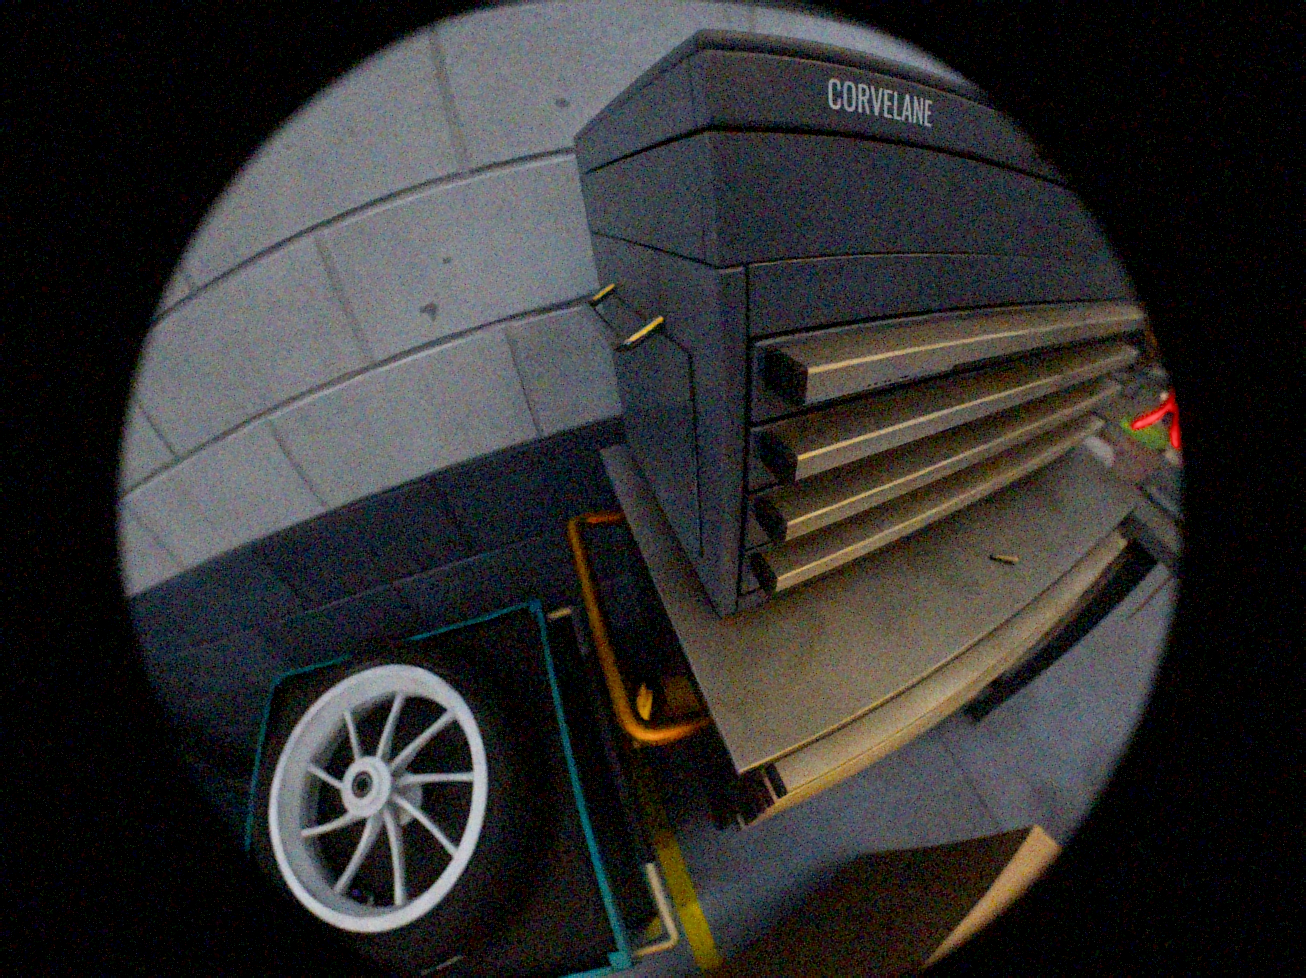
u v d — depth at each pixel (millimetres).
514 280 482
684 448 313
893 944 331
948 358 213
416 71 277
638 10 294
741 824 707
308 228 344
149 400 353
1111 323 255
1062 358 301
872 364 198
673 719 378
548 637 790
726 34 103
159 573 504
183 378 366
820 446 231
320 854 475
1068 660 1069
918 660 321
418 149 339
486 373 551
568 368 588
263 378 425
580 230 466
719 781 470
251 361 404
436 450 597
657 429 379
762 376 219
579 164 339
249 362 404
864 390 249
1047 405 333
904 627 347
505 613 828
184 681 682
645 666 1266
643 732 363
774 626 373
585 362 591
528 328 531
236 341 379
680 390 277
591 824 529
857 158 150
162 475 422
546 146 385
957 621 339
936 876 422
